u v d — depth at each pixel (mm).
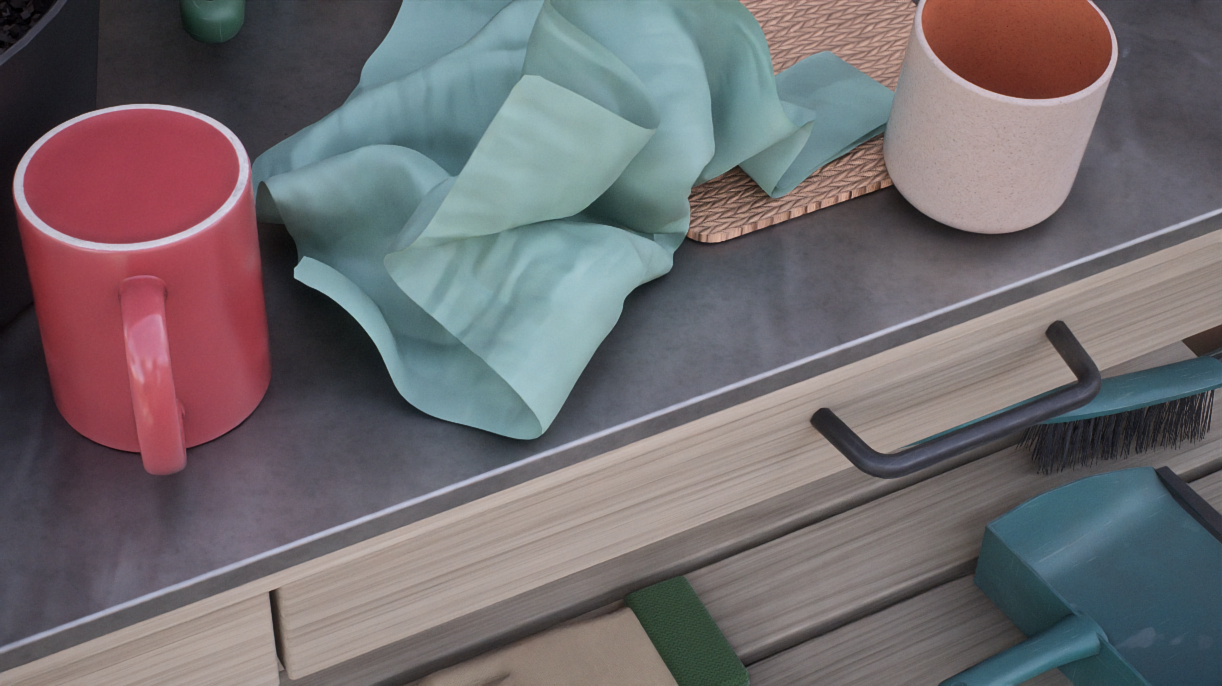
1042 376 973
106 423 785
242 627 821
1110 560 1605
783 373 837
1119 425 1661
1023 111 833
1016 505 1645
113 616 742
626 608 1543
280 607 825
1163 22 1008
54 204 745
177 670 819
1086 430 1670
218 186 755
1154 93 969
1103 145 941
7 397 812
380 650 1528
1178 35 1001
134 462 790
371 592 842
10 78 754
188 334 759
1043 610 1522
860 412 923
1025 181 864
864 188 908
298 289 859
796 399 895
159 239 731
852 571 1593
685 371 832
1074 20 883
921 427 952
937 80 844
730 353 840
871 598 1576
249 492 781
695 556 1600
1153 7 1017
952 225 887
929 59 843
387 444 800
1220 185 923
